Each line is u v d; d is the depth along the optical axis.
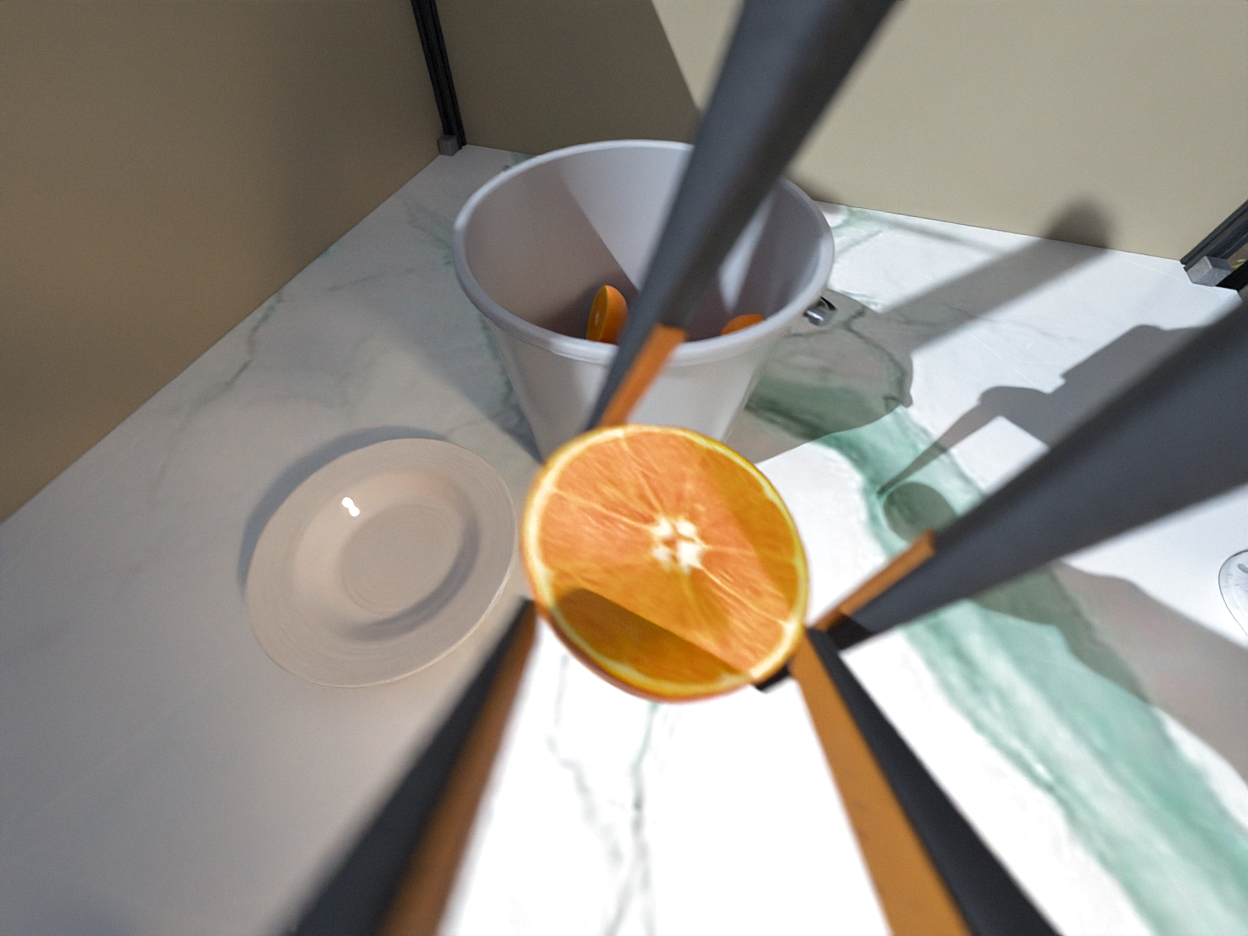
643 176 0.437
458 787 0.053
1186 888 0.318
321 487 0.463
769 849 0.334
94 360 0.527
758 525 0.121
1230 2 0.515
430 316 0.666
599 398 0.128
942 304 0.659
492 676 0.070
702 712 0.383
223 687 0.401
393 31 0.763
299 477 0.519
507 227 0.410
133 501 0.506
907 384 0.577
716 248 0.106
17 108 0.423
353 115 0.740
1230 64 0.548
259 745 0.376
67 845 0.343
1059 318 0.639
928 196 0.756
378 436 0.548
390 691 0.396
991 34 0.597
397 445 0.486
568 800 0.352
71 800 0.358
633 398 0.130
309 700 0.394
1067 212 0.709
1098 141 0.637
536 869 0.331
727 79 0.092
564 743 0.373
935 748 0.366
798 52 0.084
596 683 0.397
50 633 0.429
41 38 0.424
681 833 0.340
